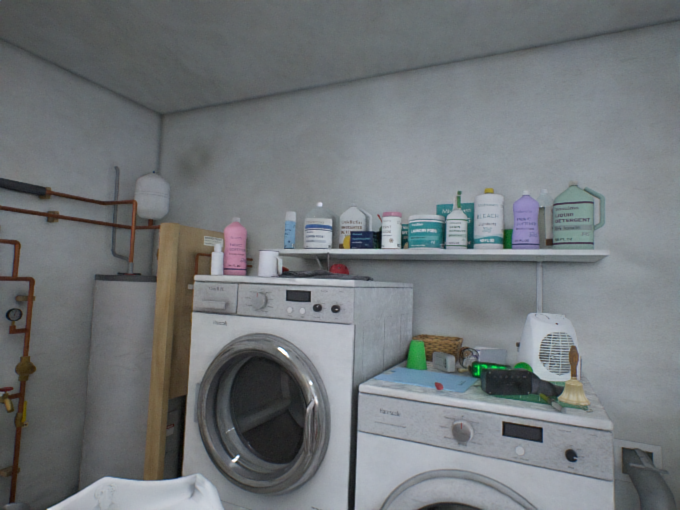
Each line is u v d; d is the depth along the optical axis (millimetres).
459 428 1187
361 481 1322
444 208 2012
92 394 2241
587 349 1827
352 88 2397
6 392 2037
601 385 1797
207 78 2437
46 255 2317
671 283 1724
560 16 1776
